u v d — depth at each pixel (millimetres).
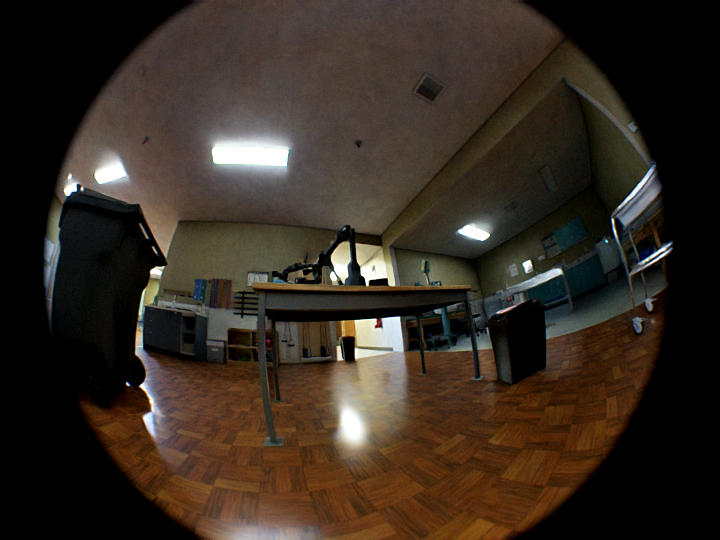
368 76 1282
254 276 3248
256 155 2056
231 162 2080
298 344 3100
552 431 159
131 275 491
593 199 1659
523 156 1810
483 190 2764
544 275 2052
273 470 293
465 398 759
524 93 879
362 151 2380
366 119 1868
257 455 356
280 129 1822
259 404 901
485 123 1686
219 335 2553
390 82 1354
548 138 1271
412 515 113
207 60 519
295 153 2255
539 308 747
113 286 305
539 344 699
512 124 1284
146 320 1555
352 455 437
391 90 1460
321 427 681
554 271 1858
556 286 2818
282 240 3774
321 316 1439
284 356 2911
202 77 692
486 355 1555
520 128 1262
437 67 1072
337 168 2655
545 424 215
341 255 5049
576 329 810
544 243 3536
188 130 1254
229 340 2369
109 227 260
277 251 3639
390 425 665
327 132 2009
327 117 1788
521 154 1787
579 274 2143
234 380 1378
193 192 2322
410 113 1767
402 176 2910
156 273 5141
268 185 2742
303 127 1873
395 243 4337
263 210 3328
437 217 3635
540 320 733
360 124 1938
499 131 1514
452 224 3922
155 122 784
